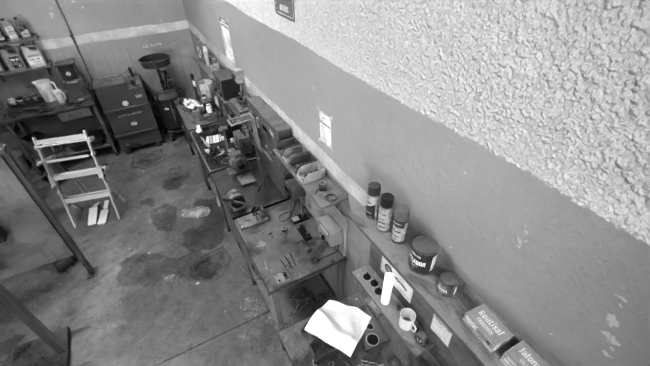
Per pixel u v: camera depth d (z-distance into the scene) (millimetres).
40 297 3340
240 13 2876
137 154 5319
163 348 2914
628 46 710
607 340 957
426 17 1151
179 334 3008
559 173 924
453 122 1196
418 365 1923
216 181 3270
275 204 3022
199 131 3972
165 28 5190
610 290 905
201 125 4129
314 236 2682
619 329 917
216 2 3433
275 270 2436
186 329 3042
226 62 3885
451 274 1362
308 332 2087
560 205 950
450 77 1144
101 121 4931
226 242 3840
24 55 4463
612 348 952
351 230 2292
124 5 4799
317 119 2196
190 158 5194
